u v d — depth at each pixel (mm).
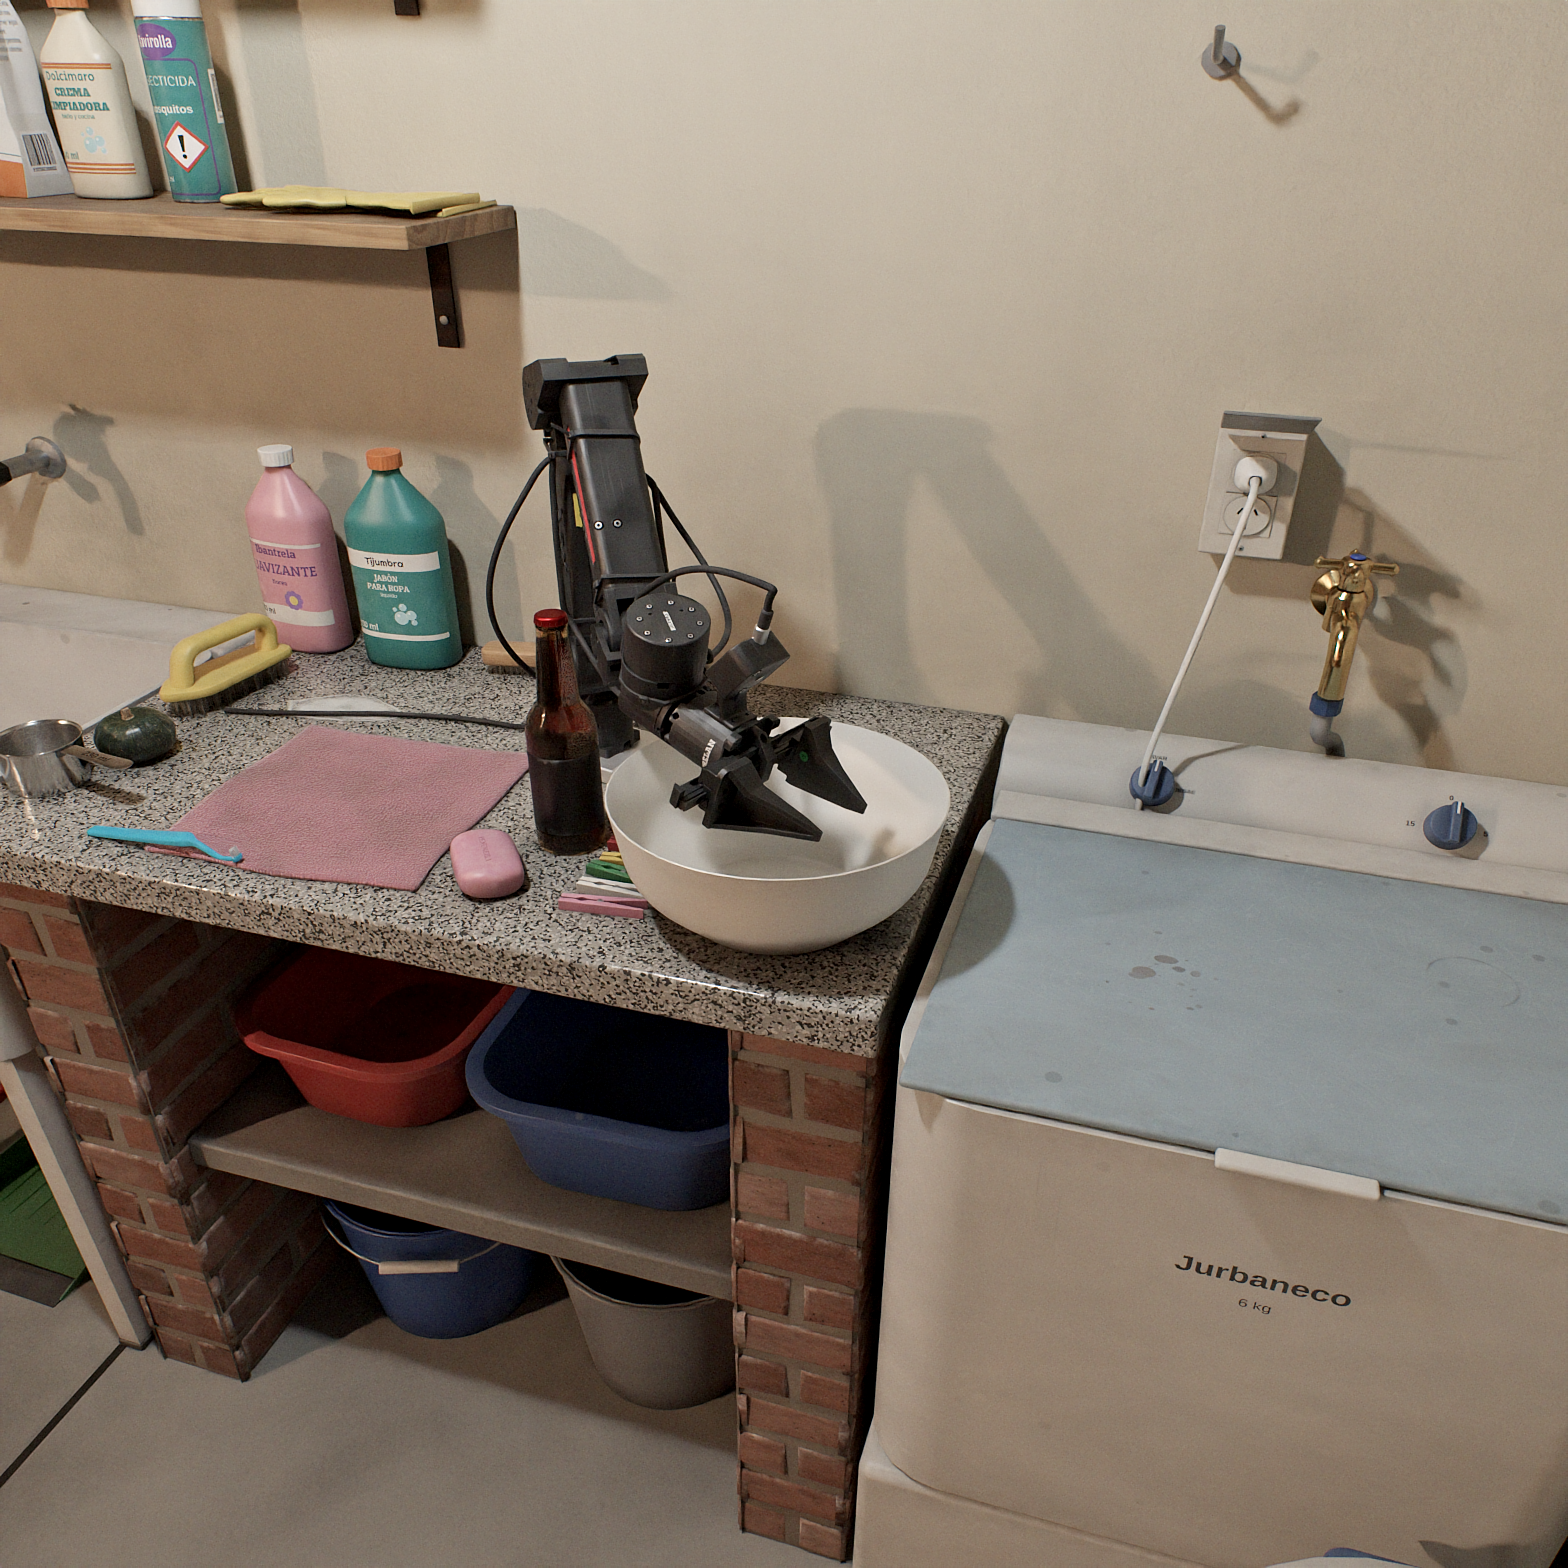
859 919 996
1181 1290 952
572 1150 1338
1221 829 1237
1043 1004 1006
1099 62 1111
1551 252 1088
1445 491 1205
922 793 1115
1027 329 1237
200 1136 1459
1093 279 1198
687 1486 1532
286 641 1575
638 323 1342
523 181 1302
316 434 1521
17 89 1305
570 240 1319
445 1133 1467
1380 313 1146
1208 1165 884
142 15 1217
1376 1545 1034
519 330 1383
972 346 1259
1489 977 1041
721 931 993
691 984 1027
